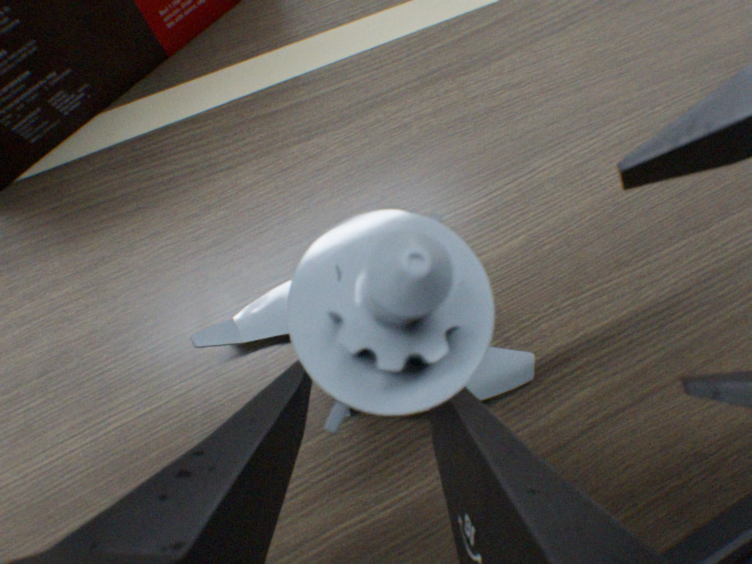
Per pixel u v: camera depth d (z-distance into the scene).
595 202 0.188
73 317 0.167
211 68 0.197
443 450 0.081
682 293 0.179
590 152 0.194
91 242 0.174
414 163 0.189
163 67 0.196
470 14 0.210
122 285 0.171
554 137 0.195
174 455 0.156
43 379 0.161
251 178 0.184
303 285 0.056
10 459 0.154
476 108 0.197
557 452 0.161
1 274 0.170
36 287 0.169
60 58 0.159
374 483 0.156
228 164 0.185
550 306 0.175
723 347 0.174
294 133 0.190
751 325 0.177
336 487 0.156
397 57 0.202
